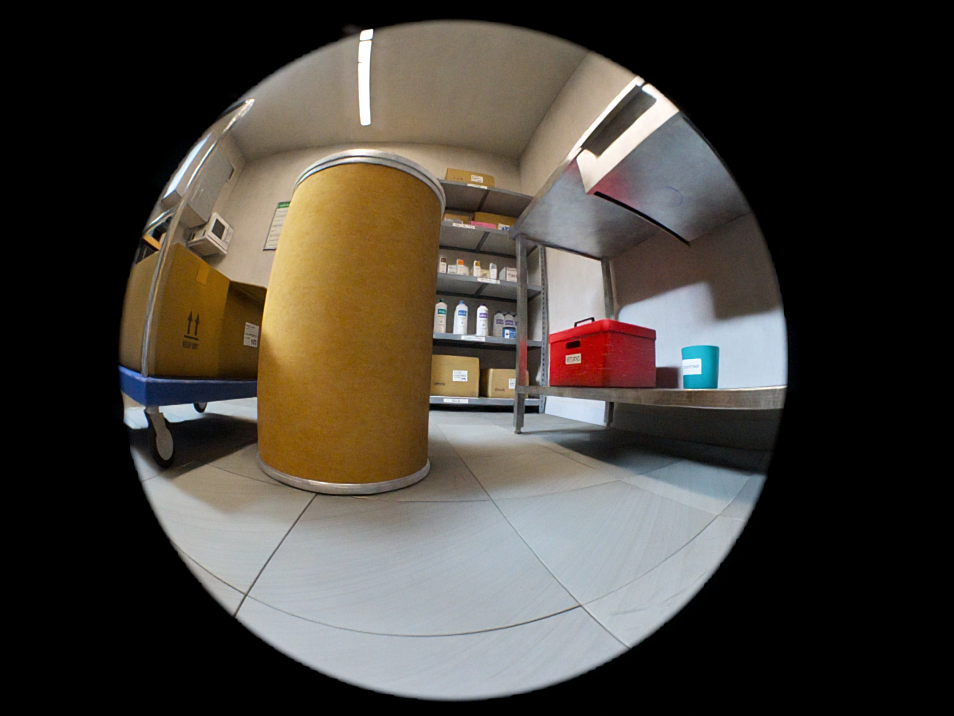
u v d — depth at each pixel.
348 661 0.085
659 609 0.099
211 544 0.156
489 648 0.122
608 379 0.742
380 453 0.468
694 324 0.783
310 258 0.440
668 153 0.339
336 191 0.450
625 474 0.543
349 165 0.456
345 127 2.063
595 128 0.455
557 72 1.185
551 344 1.064
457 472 0.622
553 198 0.892
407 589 0.207
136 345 0.239
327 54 0.832
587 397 0.671
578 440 0.992
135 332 0.238
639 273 1.110
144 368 0.214
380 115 1.965
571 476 0.576
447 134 2.324
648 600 0.125
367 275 0.463
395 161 0.486
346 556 0.249
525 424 1.445
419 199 0.535
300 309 0.433
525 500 0.456
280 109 1.431
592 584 0.193
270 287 0.479
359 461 0.444
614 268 1.307
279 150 2.135
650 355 0.787
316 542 0.263
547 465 0.678
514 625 0.152
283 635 0.084
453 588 0.215
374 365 0.467
